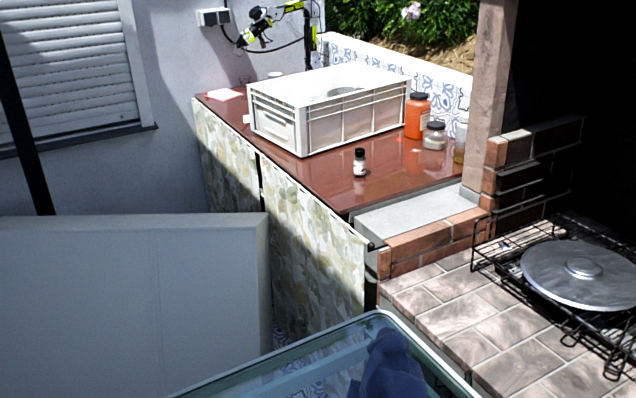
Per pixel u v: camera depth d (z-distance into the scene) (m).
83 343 2.007
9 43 2.423
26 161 2.369
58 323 2.000
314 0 2.837
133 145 2.912
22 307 1.995
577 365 1.375
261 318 2.036
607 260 1.577
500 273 1.703
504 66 1.665
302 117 2.072
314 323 2.210
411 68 2.469
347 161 2.129
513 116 1.783
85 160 2.815
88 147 2.796
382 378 1.289
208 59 2.934
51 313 1.996
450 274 1.726
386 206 1.882
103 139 2.761
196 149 3.107
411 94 2.263
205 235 1.952
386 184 1.944
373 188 1.918
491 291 1.646
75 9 2.499
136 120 2.903
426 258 1.765
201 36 2.865
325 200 1.853
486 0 1.613
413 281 1.698
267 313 2.197
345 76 2.626
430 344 1.523
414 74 2.435
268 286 2.239
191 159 3.116
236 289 1.973
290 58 3.181
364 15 3.419
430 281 1.696
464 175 1.901
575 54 1.818
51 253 1.970
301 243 2.106
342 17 3.255
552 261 1.576
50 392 2.031
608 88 1.825
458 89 2.212
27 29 2.436
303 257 2.128
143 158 2.968
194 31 2.836
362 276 1.707
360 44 2.928
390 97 2.331
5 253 1.973
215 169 2.874
